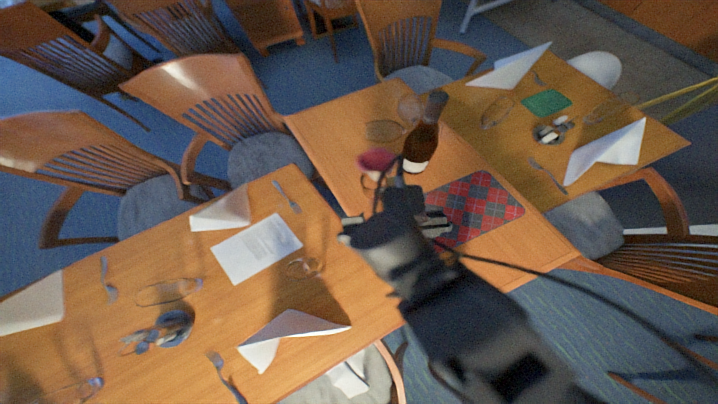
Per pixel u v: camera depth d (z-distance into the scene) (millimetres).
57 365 562
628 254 821
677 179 1018
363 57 1997
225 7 2372
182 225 691
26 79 2062
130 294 620
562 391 106
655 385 1061
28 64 1166
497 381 123
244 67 790
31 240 1462
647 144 734
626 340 1132
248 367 545
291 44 2103
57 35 1085
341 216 1441
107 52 1418
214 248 659
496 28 2075
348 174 610
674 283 574
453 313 129
